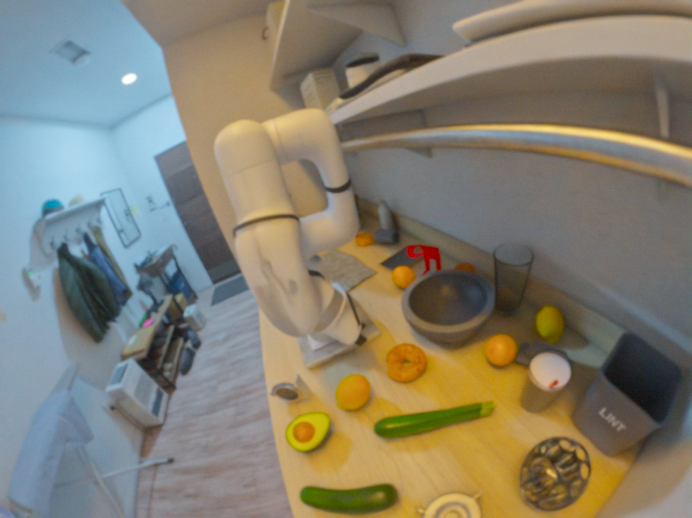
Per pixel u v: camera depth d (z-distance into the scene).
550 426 0.250
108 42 0.699
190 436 1.207
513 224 0.487
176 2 0.468
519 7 0.083
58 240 1.021
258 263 0.263
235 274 3.398
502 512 0.172
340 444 0.348
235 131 0.251
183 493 0.811
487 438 0.284
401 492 0.251
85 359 1.003
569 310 0.377
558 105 0.265
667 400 0.096
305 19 0.459
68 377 0.650
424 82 0.192
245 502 0.807
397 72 0.253
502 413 0.310
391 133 0.314
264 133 0.275
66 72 0.608
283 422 0.407
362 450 0.330
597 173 0.253
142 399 1.218
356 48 0.718
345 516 0.231
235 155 0.258
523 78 0.155
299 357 0.559
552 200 0.365
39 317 0.696
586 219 0.305
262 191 0.281
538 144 0.129
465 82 0.180
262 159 0.274
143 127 2.166
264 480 0.932
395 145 0.312
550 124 0.117
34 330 0.621
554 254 0.401
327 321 0.356
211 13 0.665
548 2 0.063
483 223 0.585
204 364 1.862
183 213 2.795
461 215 0.658
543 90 0.255
